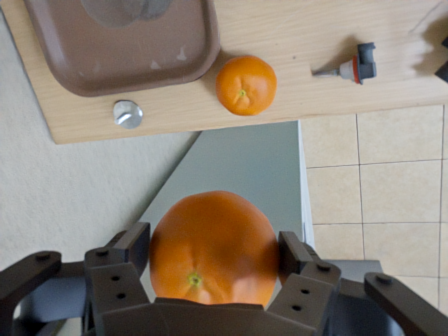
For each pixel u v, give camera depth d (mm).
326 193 1360
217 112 367
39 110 437
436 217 1284
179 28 339
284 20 315
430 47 293
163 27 342
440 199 1254
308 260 117
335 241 1436
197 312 81
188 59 348
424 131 1175
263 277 129
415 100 312
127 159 637
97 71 381
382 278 101
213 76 353
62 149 471
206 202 140
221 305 86
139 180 672
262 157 785
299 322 70
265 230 138
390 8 289
